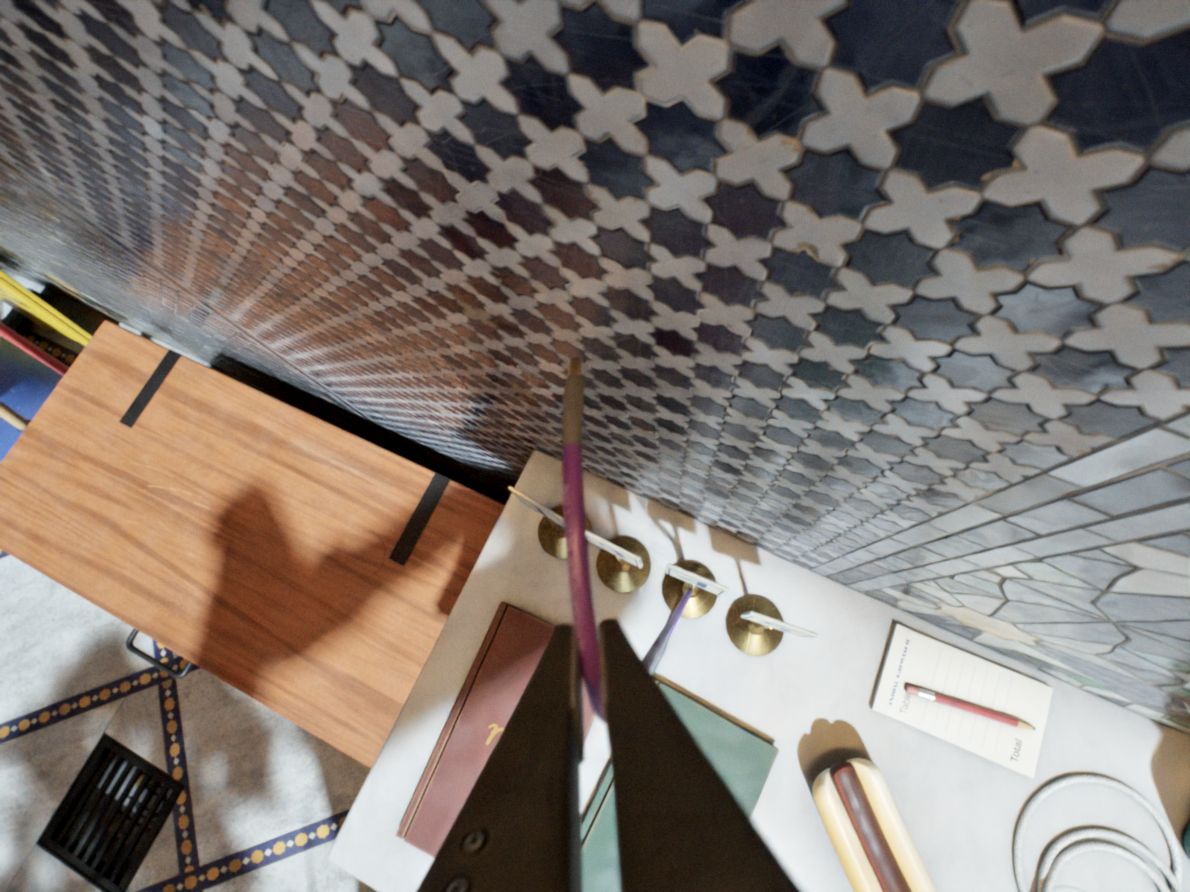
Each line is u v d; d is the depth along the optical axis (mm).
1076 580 325
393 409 902
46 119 378
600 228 217
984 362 190
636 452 492
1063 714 565
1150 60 100
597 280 253
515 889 93
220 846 1373
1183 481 202
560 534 638
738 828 98
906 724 574
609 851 555
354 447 1106
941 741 567
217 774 1418
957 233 149
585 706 592
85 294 1443
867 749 571
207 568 1064
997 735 559
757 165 157
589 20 140
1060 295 153
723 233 189
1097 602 341
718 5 123
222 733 1444
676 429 390
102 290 1183
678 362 293
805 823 558
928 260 162
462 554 1032
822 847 551
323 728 970
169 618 1044
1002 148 124
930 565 419
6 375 1569
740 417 323
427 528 1051
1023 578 359
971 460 253
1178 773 544
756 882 90
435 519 1054
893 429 259
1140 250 132
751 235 184
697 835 98
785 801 564
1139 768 547
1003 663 582
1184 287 135
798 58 126
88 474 1138
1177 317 143
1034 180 128
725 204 176
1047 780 551
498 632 619
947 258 158
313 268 418
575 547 146
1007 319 169
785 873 91
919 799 555
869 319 196
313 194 302
